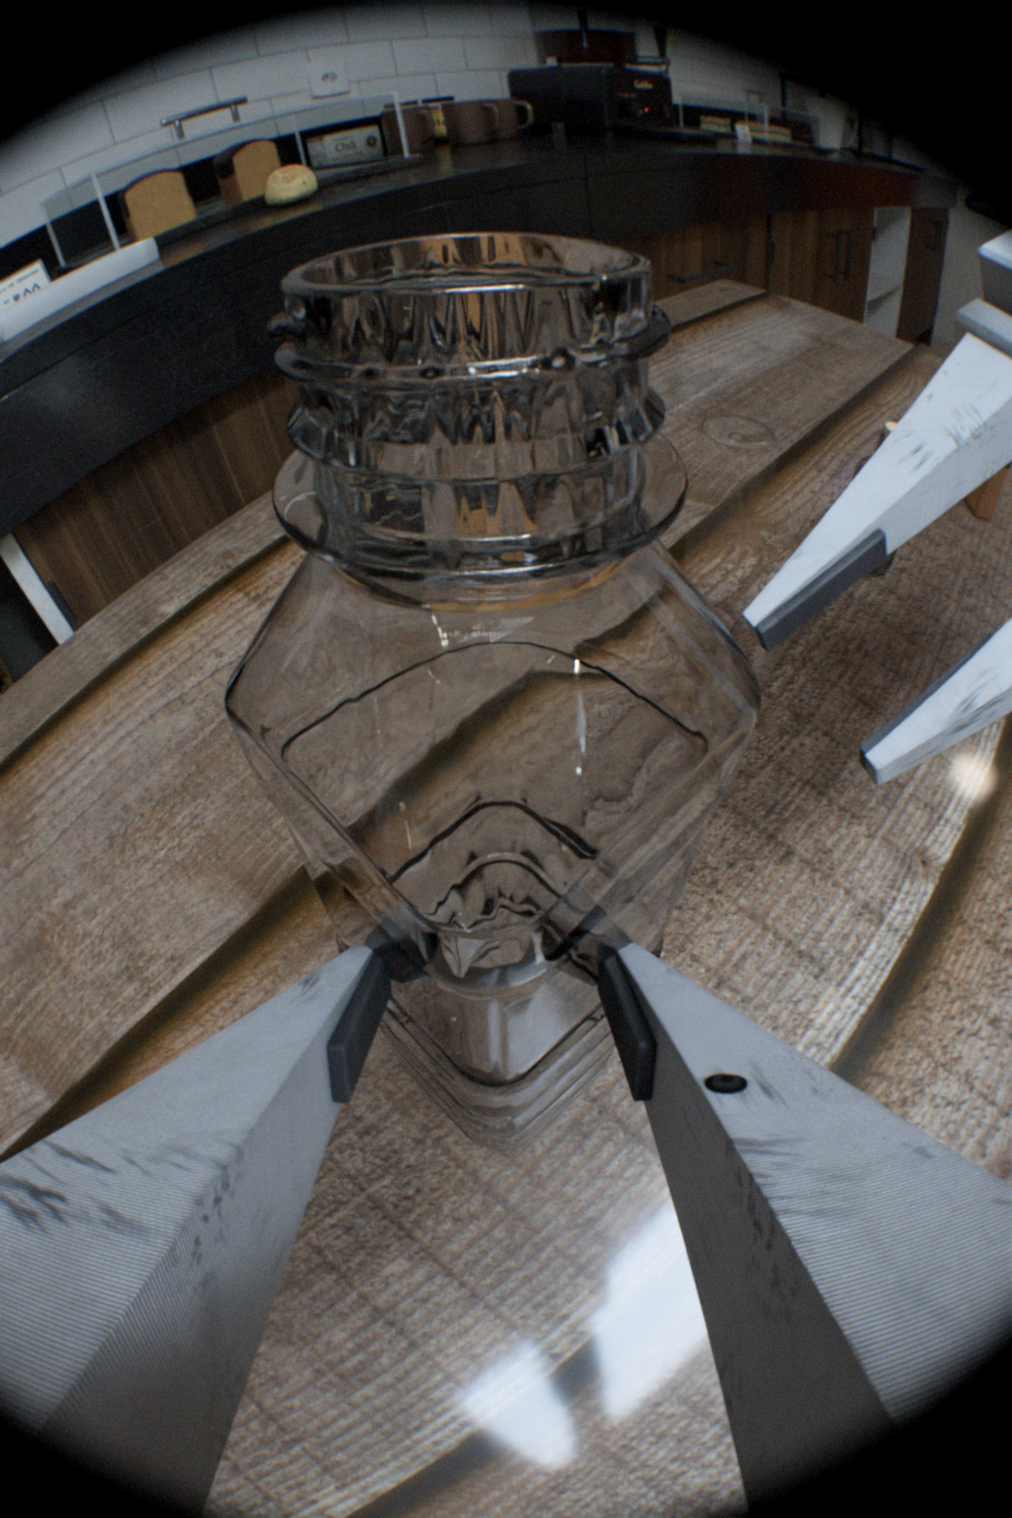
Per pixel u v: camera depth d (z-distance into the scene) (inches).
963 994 9.21
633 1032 2.78
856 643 13.56
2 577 39.32
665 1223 8.30
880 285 60.34
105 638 16.85
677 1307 7.51
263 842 12.73
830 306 51.18
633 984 3.22
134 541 22.91
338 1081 2.73
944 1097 8.37
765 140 38.22
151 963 11.61
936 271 71.20
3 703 16.22
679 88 46.93
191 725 14.60
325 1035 2.73
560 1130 9.34
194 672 15.51
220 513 25.00
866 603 14.18
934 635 13.44
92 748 14.71
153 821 13.33
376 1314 8.00
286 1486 6.16
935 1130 8.12
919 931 10.00
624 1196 8.64
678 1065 2.29
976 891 10.13
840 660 13.35
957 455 3.74
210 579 17.44
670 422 19.24
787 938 10.41
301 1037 2.54
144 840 13.10
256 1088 2.06
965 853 10.57
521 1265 8.25
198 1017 10.96
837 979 9.87
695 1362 6.93
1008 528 15.42
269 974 11.28
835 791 11.72
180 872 12.59
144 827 13.28
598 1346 7.35
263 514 18.82
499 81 37.08
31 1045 10.87
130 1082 10.38
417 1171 9.24
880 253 61.31
